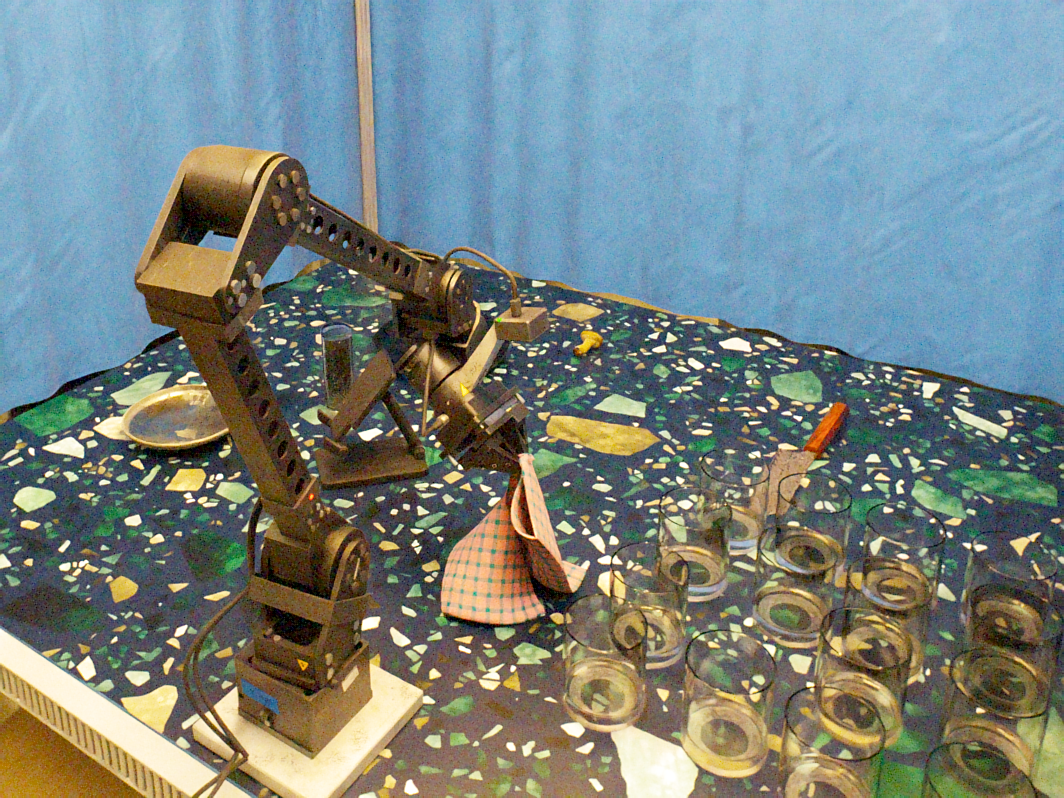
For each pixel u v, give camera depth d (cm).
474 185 207.6
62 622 114.5
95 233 164.4
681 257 182.7
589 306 190.1
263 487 89.8
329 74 205.9
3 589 119.9
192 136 177.8
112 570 122.7
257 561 123.7
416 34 204.3
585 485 136.9
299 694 93.2
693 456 142.8
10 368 158.0
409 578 120.1
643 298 191.5
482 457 111.3
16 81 150.0
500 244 205.5
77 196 161.5
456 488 136.9
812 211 167.3
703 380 162.9
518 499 108.9
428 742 98.0
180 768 96.2
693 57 171.9
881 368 165.3
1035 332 153.3
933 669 105.2
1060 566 119.6
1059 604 113.7
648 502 133.0
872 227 162.5
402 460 141.4
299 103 202.4
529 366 168.6
